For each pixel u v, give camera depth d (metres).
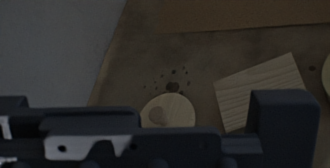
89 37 0.655
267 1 0.583
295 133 0.136
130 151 0.118
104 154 0.119
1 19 0.515
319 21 0.531
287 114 0.133
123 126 0.122
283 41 0.544
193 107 0.549
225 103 0.520
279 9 0.567
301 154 0.140
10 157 0.119
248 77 0.522
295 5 0.558
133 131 0.117
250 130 0.144
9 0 0.523
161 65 0.619
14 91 0.538
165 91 0.593
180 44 0.621
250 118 0.143
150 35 0.658
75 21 0.626
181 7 0.653
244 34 0.577
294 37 0.539
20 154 0.121
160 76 0.610
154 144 0.117
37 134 0.132
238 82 0.525
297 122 0.134
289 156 0.140
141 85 0.619
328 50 0.510
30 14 0.553
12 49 0.532
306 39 0.530
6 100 0.138
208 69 0.577
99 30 0.675
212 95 0.555
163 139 0.116
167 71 0.609
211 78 0.568
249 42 0.567
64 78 0.614
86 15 0.646
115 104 0.625
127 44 0.671
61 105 0.612
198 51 0.600
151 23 0.669
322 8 0.537
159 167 0.116
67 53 0.616
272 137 0.137
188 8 0.646
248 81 0.519
